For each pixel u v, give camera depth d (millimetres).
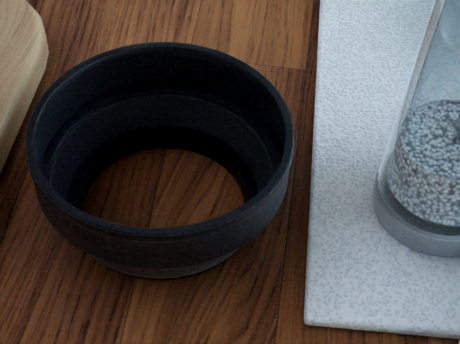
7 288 379
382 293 376
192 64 411
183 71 415
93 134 415
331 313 369
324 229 396
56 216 358
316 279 379
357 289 377
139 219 404
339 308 371
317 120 438
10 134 419
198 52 405
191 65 411
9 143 419
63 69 464
